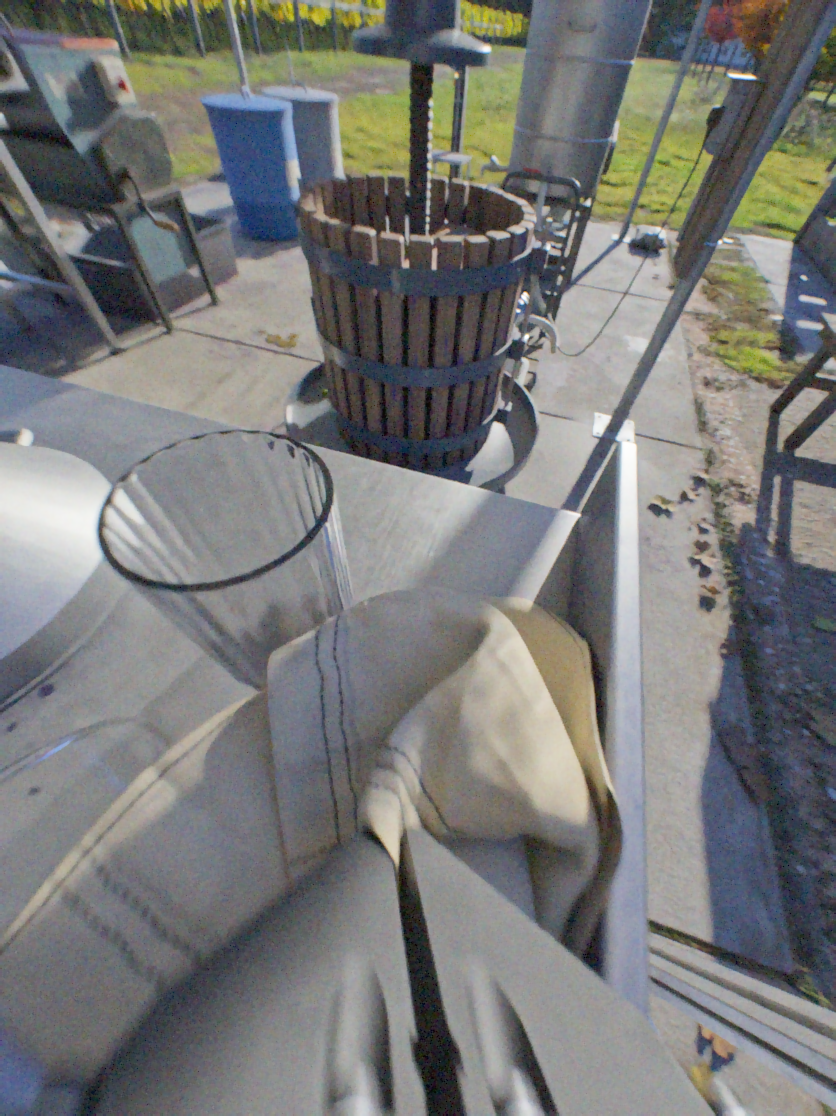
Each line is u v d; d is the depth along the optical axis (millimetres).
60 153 1617
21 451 204
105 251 2149
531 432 899
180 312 2164
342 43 20752
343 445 833
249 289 2395
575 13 1461
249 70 9834
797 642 1189
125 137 1617
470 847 103
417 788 104
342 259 524
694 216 1226
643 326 2454
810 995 742
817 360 1739
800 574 1348
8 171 1356
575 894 100
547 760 102
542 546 242
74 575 181
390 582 219
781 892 838
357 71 11585
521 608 199
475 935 66
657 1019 709
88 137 1541
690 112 10718
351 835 115
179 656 187
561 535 248
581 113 1649
